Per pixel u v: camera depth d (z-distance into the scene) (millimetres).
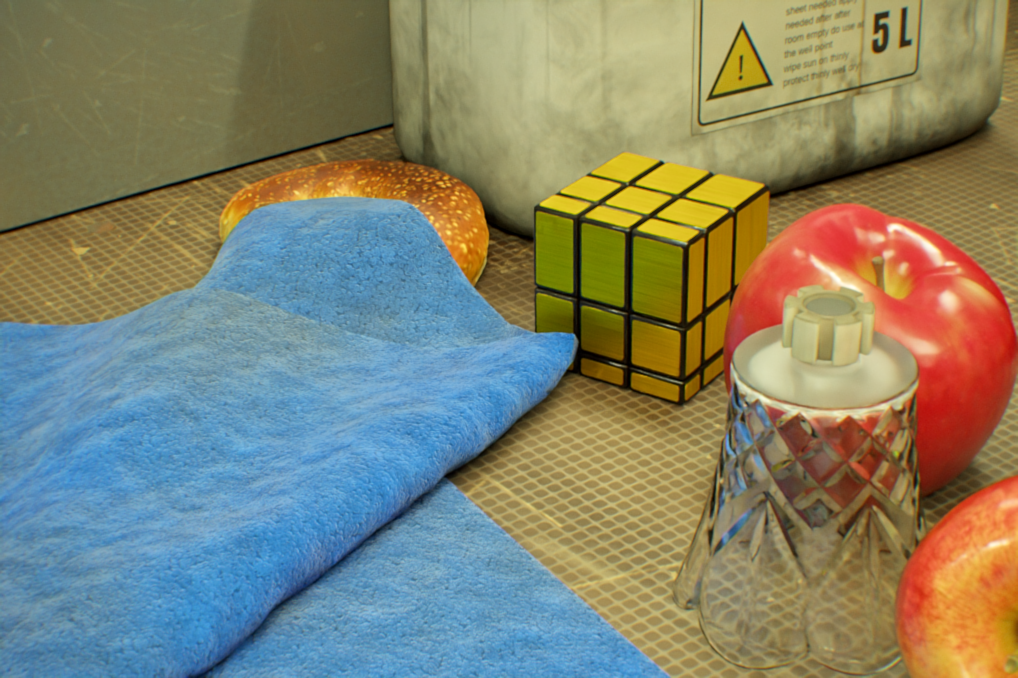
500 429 603
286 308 668
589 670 502
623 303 635
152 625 487
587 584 549
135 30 772
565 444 618
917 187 797
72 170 778
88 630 482
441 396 607
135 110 785
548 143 723
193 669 488
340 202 714
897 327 543
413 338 668
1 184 761
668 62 727
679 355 630
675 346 629
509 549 556
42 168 769
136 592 497
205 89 801
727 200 642
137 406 593
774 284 558
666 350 632
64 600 494
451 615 523
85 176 782
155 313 655
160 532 531
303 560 523
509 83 719
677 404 640
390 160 829
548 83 713
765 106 760
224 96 808
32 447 596
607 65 715
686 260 615
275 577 515
